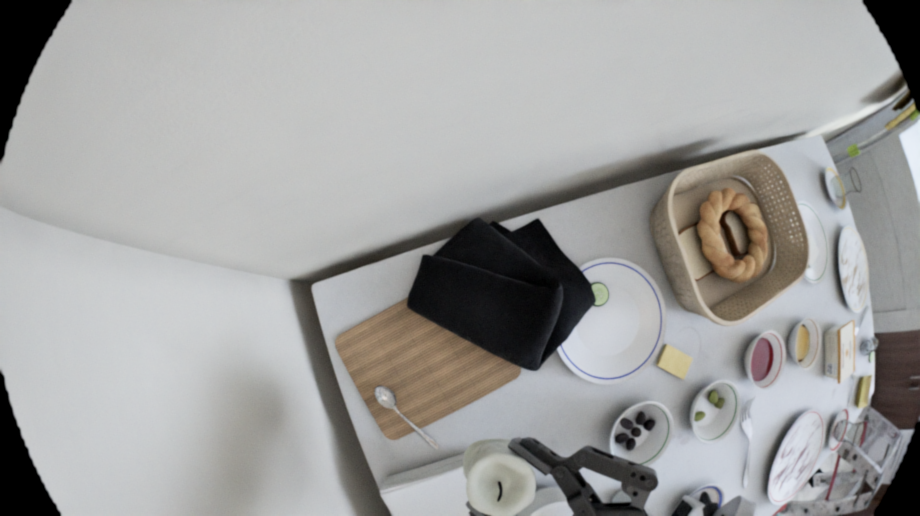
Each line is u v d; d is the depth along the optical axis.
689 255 0.395
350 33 0.103
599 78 0.184
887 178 0.469
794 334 0.370
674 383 0.387
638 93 0.214
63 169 0.070
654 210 0.412
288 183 0.194
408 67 0.134
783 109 0.307
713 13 0.123
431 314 0.375
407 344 0.394
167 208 0.152
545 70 0.165
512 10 0.115
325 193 0.228
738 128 0.357
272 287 0.374
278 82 0.112
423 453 0.376
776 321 0.397
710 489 0.346
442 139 0.212
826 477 0.826
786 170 0.439
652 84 0.203
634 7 0.120
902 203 0.409
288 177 0.187
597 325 0.395
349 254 0.407
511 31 0.128
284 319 0.380
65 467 0.050
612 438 0.357
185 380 0.188
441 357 0.391
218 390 0.221
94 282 0.123
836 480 0.703
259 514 0.196
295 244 0.304
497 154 0.263
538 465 0.192
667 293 0.406
